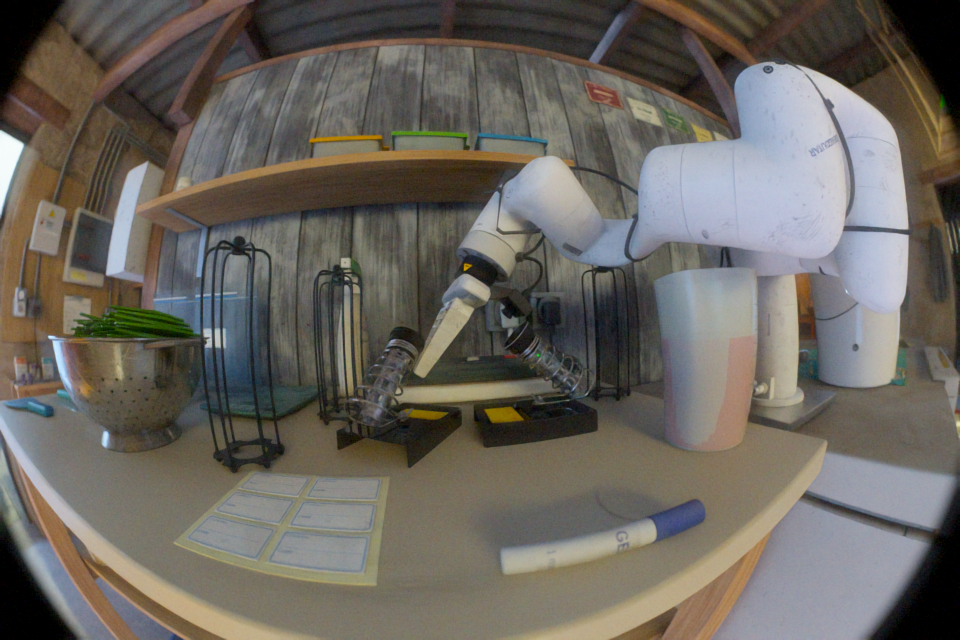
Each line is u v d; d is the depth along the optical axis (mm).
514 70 751
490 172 543
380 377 281
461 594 93
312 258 630
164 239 550
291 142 633
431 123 696
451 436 320
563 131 752
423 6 1055
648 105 827
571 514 153
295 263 621
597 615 70
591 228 314
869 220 63
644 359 738
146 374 151
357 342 524
